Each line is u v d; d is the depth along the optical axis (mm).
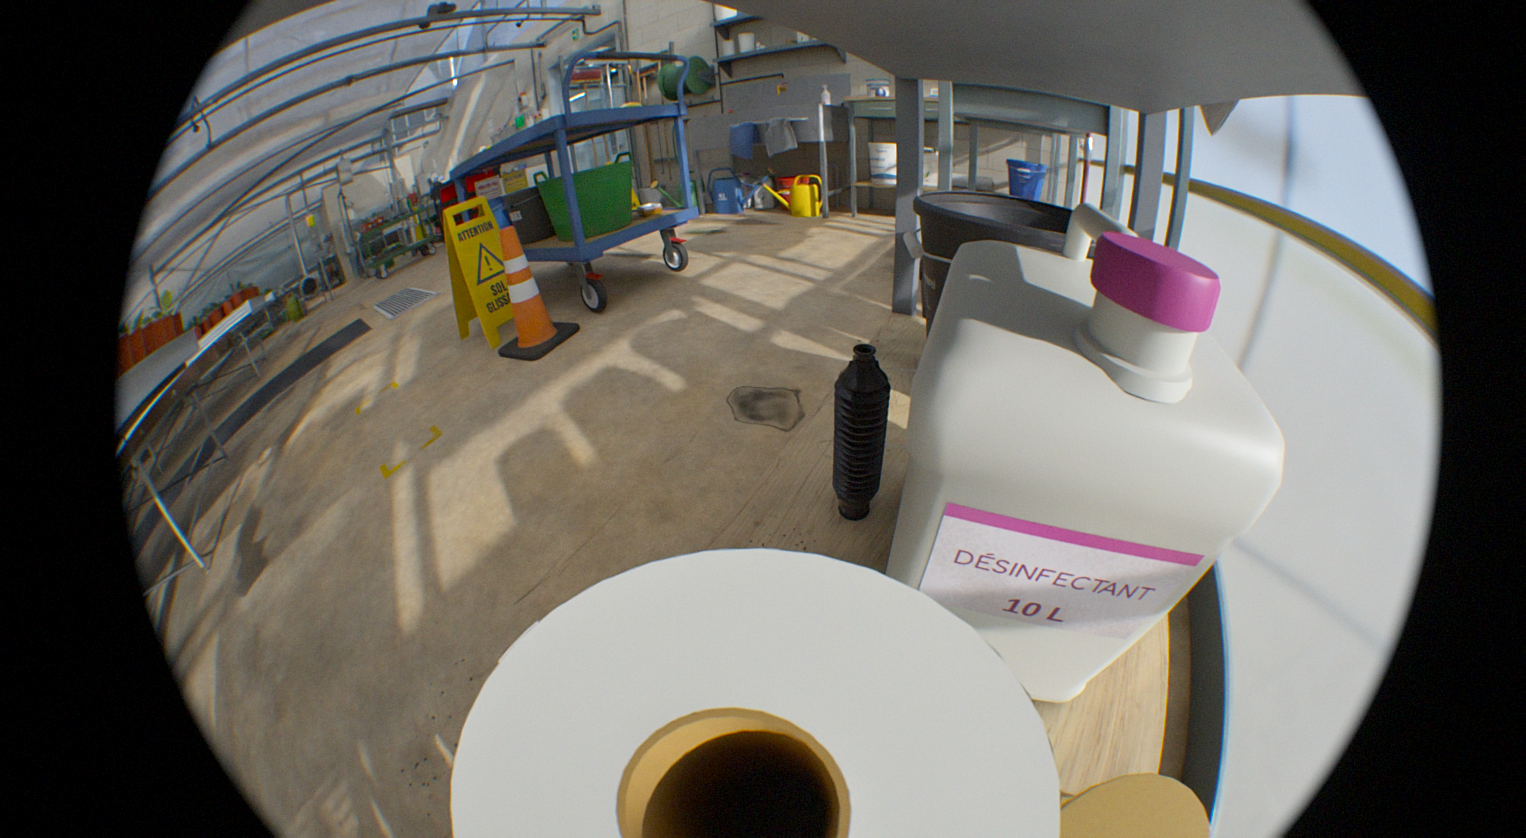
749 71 3012
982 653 112
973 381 142
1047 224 533
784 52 2781
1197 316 95
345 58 1561
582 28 3349
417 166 7069
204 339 1160
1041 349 141
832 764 89
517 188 2078
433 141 6129
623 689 110
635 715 103
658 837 83
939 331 170
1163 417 111
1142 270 102
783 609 134
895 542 218
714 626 130
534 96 4241
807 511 437
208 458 906
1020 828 61
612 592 141
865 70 2605
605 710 103
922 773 83
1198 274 91
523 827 65
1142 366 117
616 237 1514
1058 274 217
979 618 208
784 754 137
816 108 2459
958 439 151
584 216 1511
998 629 207
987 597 195
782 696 109
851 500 402
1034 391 132
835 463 390
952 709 98
